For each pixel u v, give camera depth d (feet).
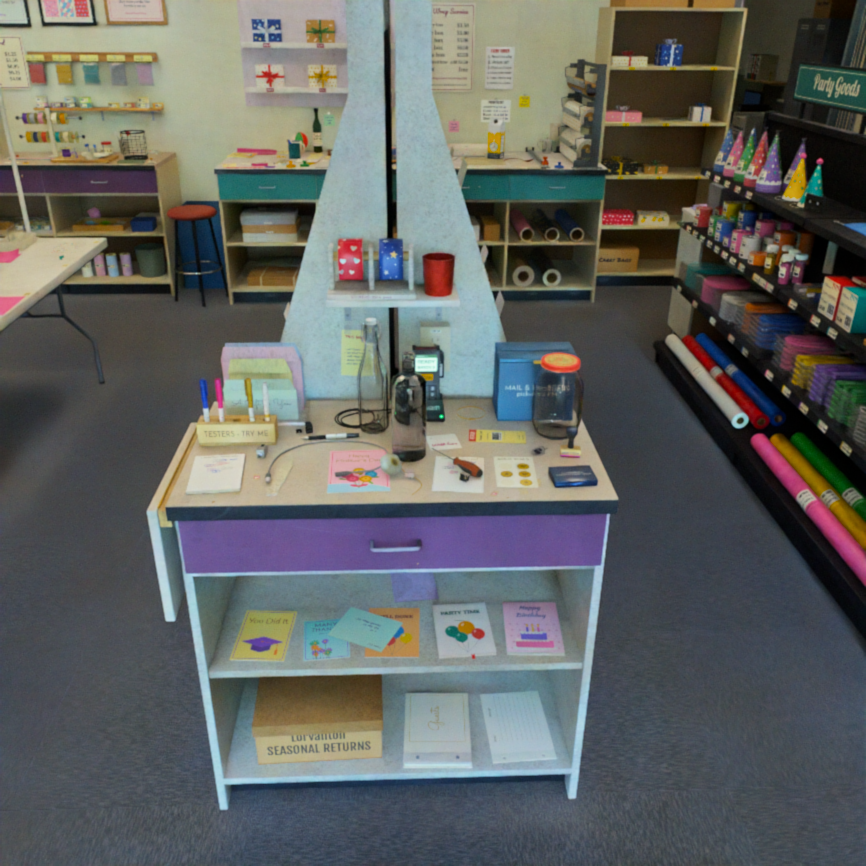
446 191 6.133
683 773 7.124
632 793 6.935
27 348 16.032
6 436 12.690
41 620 8.849
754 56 28.453
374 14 5.588
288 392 6.259
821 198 10.566
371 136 5.937
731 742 7.434
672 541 10.290
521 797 6.891
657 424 13.259
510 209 20.297
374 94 5.813
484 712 7.244
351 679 7.001
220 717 6.538
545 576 7.243
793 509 10.062
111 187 17.899
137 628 8.747
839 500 9.811
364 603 6.889
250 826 6.622
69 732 7.473
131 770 7.103
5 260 12.656
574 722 6.604
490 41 18.634
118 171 17.758
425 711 7.199
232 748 6.881
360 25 5.614
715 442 12.711
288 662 6.253
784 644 8.608
